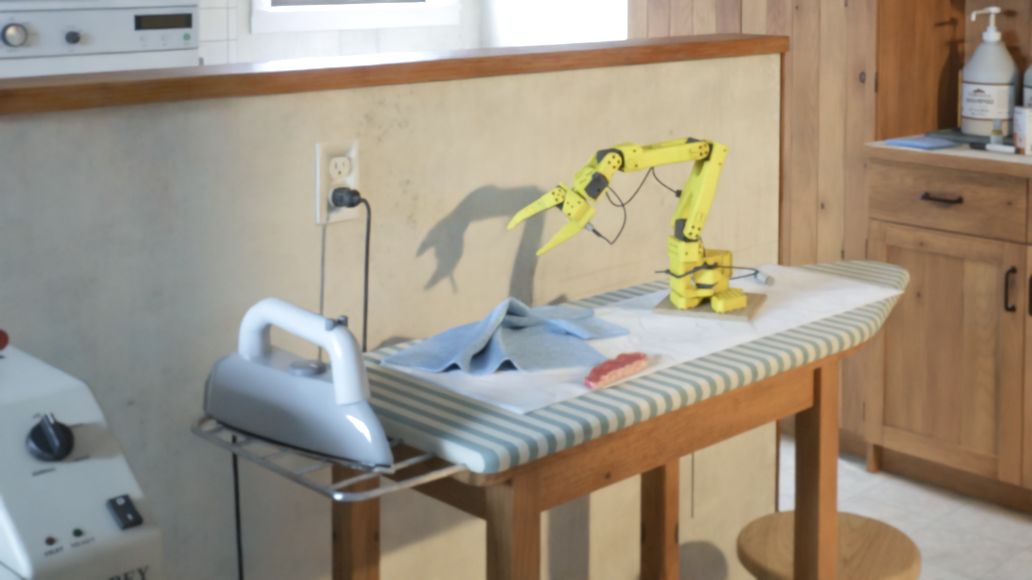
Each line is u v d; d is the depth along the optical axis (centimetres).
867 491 362.1
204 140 177.0
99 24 354.0
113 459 125.6
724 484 256.0
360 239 195.0
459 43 546.4
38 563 114.5
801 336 190.9
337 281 192.5
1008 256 342.4
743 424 183.8
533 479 154.6
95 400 130.2
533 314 191.4
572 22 518.7
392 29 522.7
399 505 201.7
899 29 379.6
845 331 193.7
